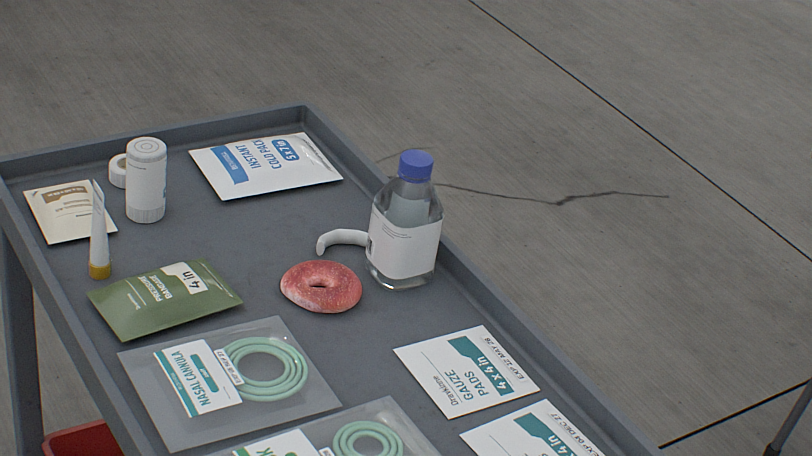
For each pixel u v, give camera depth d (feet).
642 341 9.109
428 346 4.578
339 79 11.973
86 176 5.239
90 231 4.859
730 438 8.300
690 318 9.431
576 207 10.575
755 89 13.159
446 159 10.958
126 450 3.927
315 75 11.979
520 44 13.225
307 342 4.518
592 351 8.933
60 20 12.327
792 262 10.306
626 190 10.932
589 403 4.336
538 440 4.208
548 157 11.236
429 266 4.843
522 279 9.579
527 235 10.107
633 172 11.222
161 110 11.033
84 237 4.870
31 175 5.170
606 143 11.616
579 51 13.292
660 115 12.276
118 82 11.371
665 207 10.779
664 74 13.118
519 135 11.509
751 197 11.146
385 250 4.744
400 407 4.289
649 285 9.735
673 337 9.198
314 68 12.102
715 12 14.903
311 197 5.333
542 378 4.520
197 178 5.341
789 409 8.638
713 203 10.955
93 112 10.853
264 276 4.818
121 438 3.948
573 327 9.147
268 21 12.880
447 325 4.713
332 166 5.511
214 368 4.194
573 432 4.274
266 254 4.942
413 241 4.701
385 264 4.774
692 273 9.960
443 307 4.804
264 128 5.741
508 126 11.627
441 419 4.264
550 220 10.345
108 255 4.626
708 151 11.778
